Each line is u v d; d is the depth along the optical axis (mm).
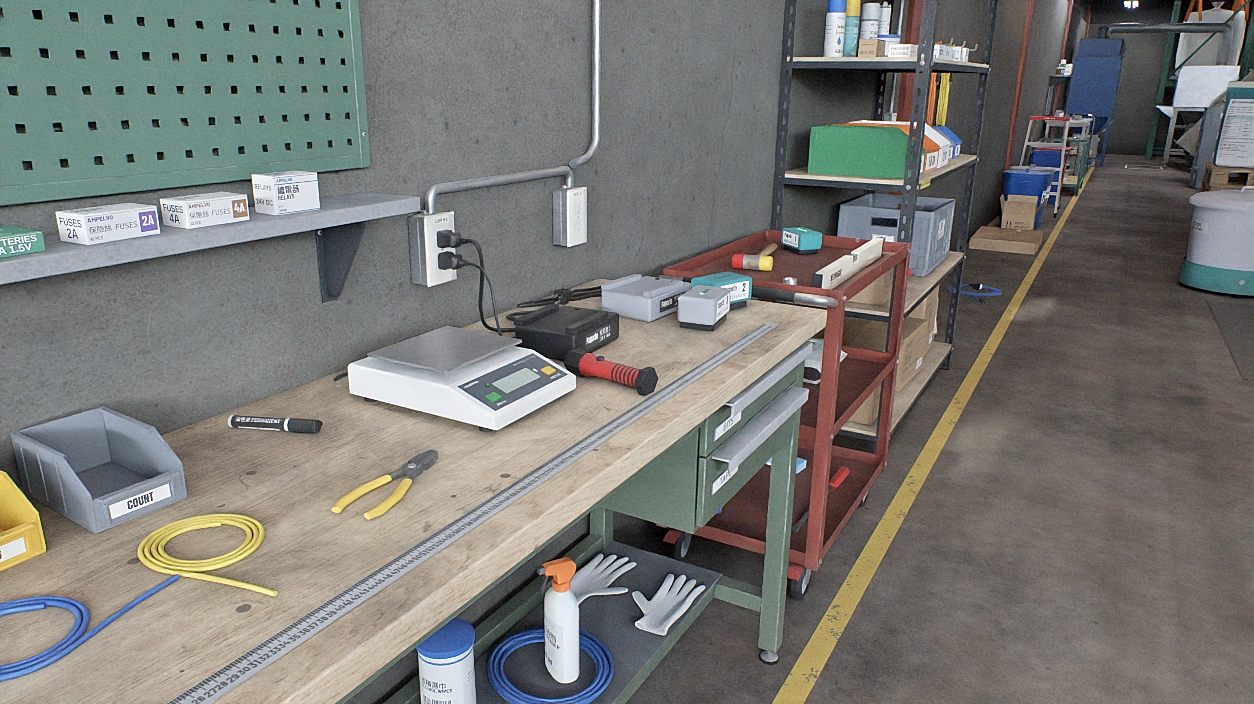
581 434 1160
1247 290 5511
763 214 2976
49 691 667
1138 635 2148
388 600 788
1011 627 2174
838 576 2389
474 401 1153
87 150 986
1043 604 2271
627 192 2129
